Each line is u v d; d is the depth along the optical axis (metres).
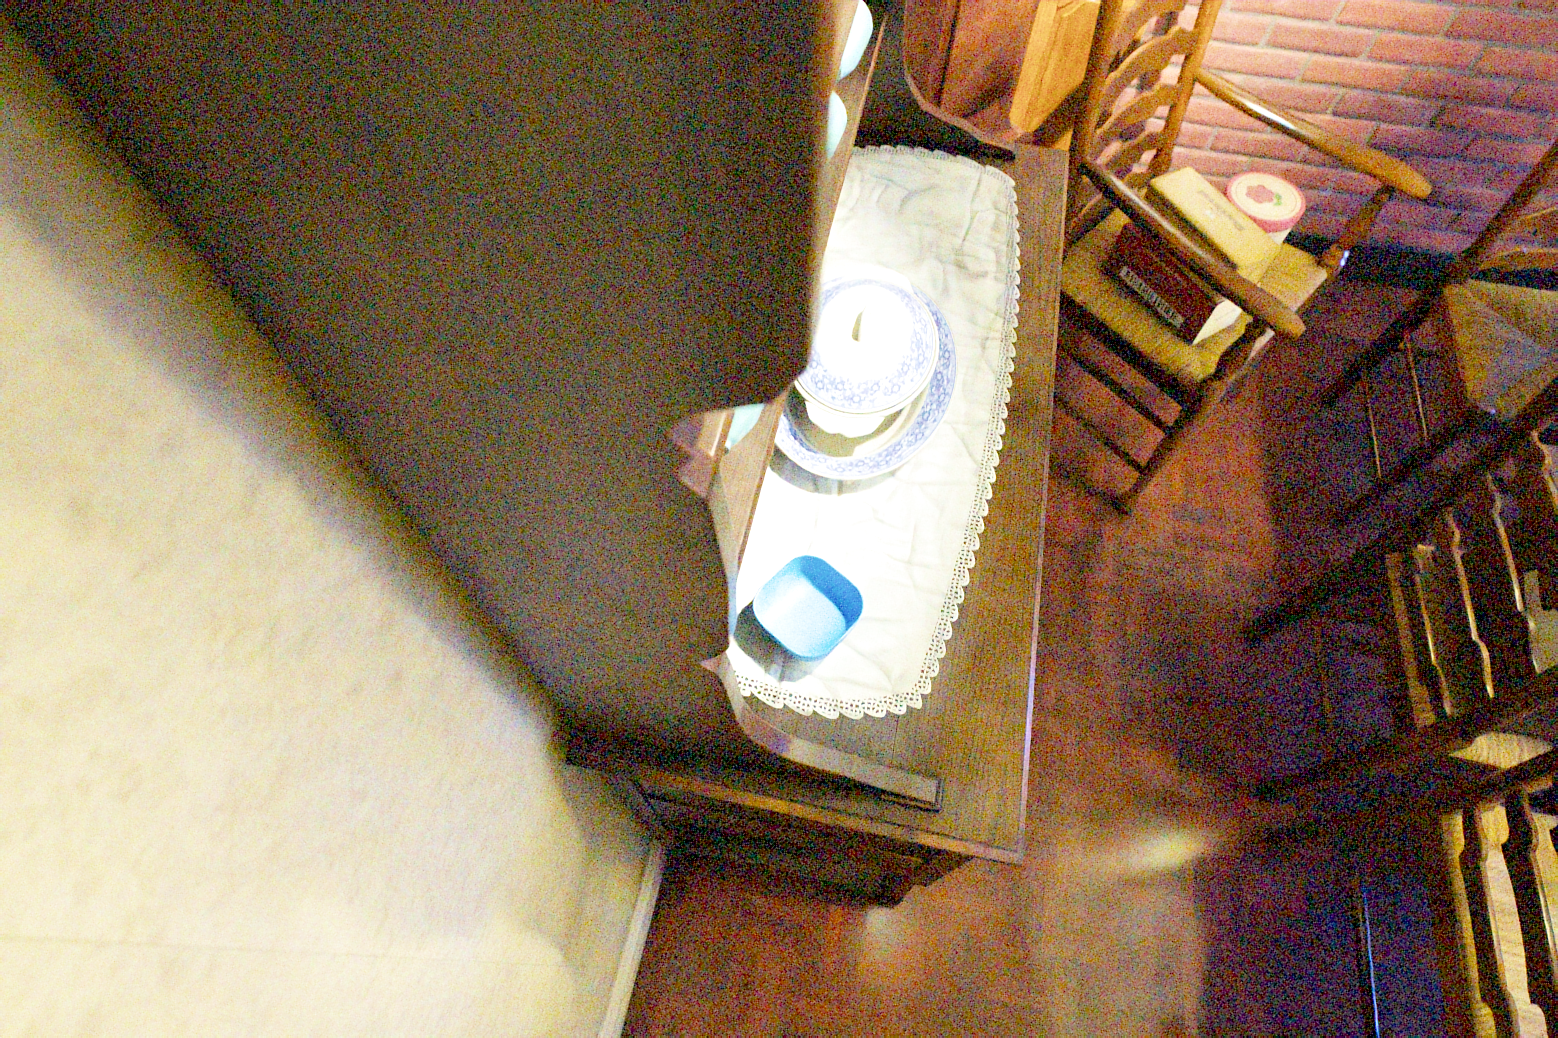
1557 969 0.952
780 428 0.958
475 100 0.204
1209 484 2.002
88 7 0.205
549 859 0.889
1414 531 1.353
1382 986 1.480
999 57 1.741
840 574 0.851
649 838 1.443
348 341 0.309
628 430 0.321
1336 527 1.945
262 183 0.246
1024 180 1.221
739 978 1.481
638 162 0.210
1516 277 2.225
